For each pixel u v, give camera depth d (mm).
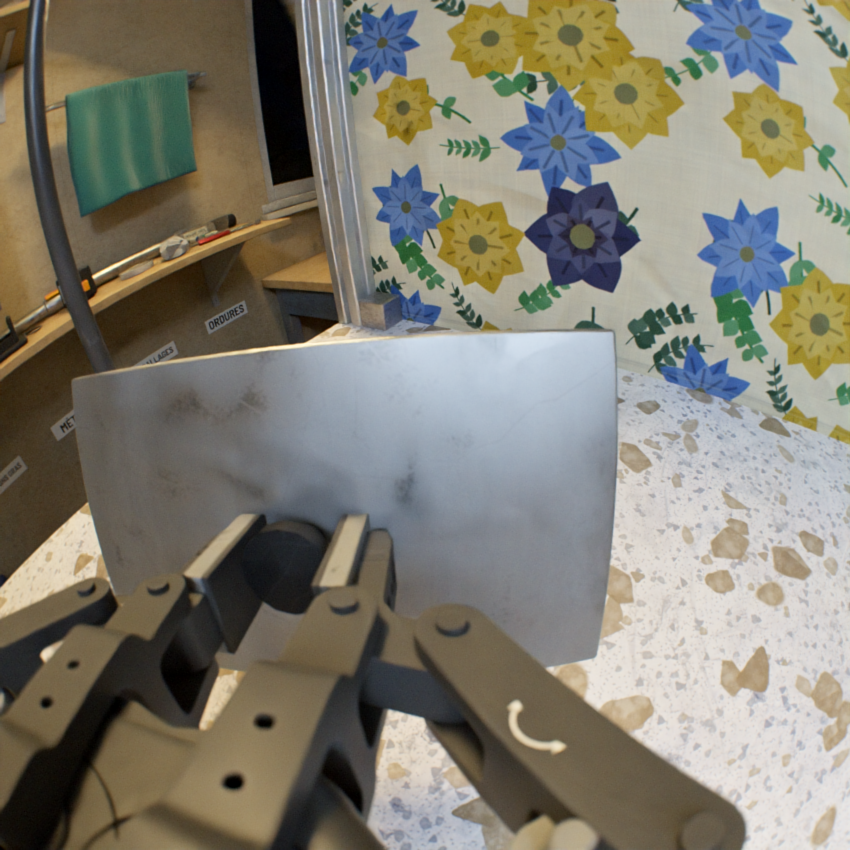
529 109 273
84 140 422
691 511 230
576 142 273
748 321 272
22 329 478
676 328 320
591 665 164
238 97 768
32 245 470
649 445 286
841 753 67
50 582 196
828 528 189
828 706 96
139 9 365
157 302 819
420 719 151
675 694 140
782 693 117
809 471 236
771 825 58
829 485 219
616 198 285
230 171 864
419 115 326
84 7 235
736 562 192
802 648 133
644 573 201
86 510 262
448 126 320
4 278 431
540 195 321
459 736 52
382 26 270
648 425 305
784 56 116
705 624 167
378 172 391
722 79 167
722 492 238
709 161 219
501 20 224
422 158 356
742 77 155
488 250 384
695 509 231
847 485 213
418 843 99
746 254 243
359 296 474
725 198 229
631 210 284
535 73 248
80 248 584
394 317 482
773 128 166
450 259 414
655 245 290
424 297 463
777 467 247
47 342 426
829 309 214
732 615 166
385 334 470
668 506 237
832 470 230
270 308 1165
